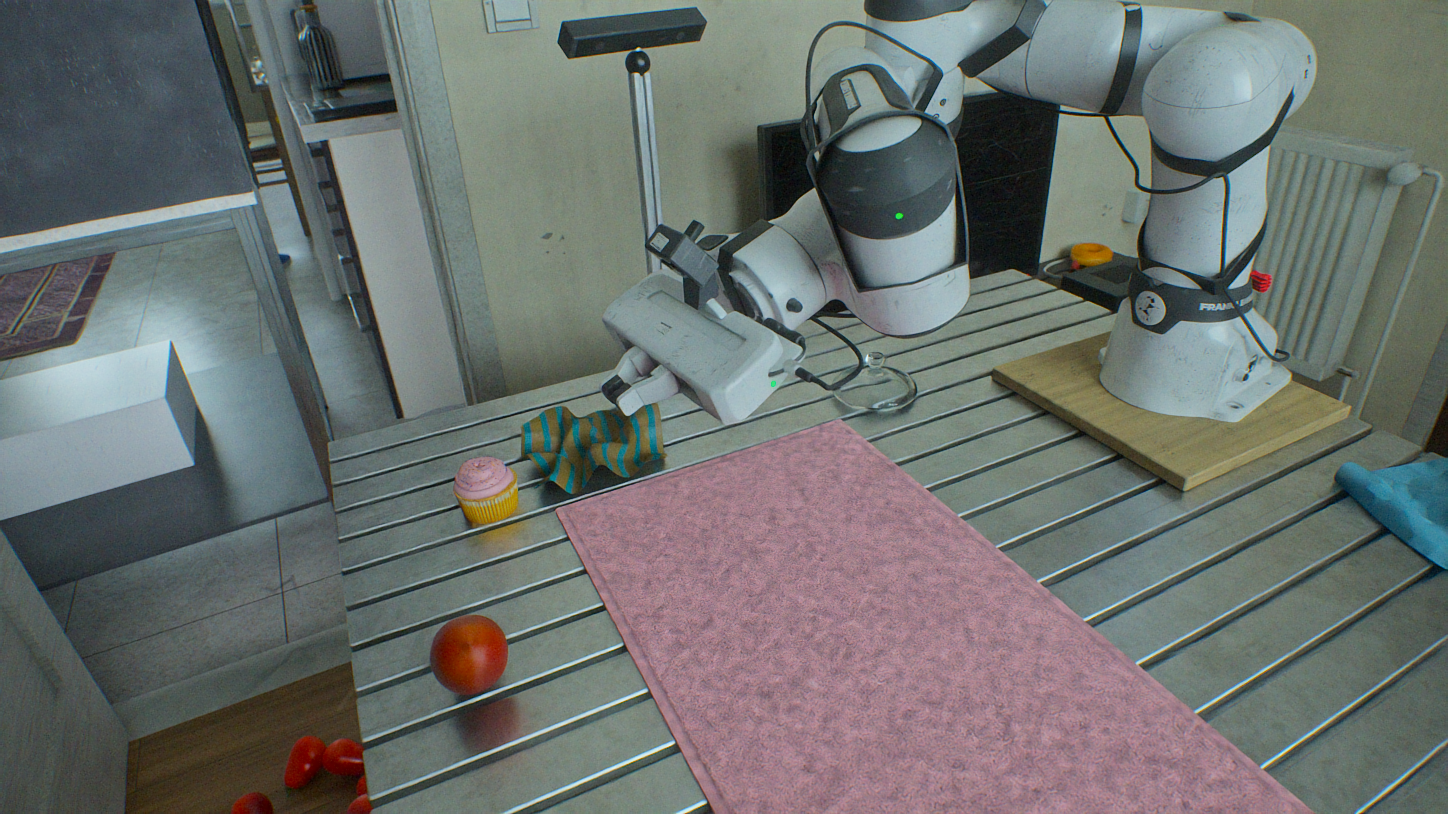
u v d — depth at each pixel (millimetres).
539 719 588
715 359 616
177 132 1279
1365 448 831
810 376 586
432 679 624
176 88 1254
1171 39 799
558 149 1390
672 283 710
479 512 783
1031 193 1774
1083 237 2154
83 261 4014
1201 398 861
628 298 729
